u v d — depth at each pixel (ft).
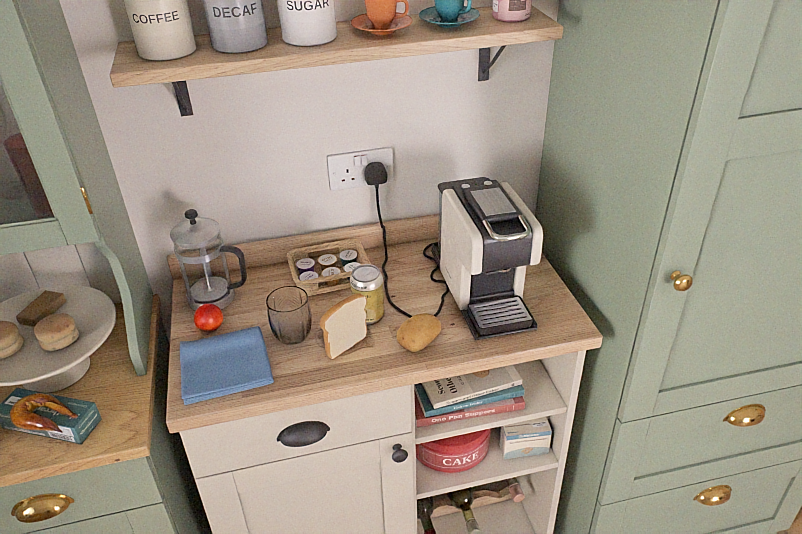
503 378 4.913
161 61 3.775
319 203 5.041
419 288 4.843
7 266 4.628
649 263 3.958
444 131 4.947
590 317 4.837
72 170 3.548
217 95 4.397
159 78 3.705
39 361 4.025
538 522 6.028
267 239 5.112
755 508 5.901
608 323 4.583
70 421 3.911
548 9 4.606
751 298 4.262
